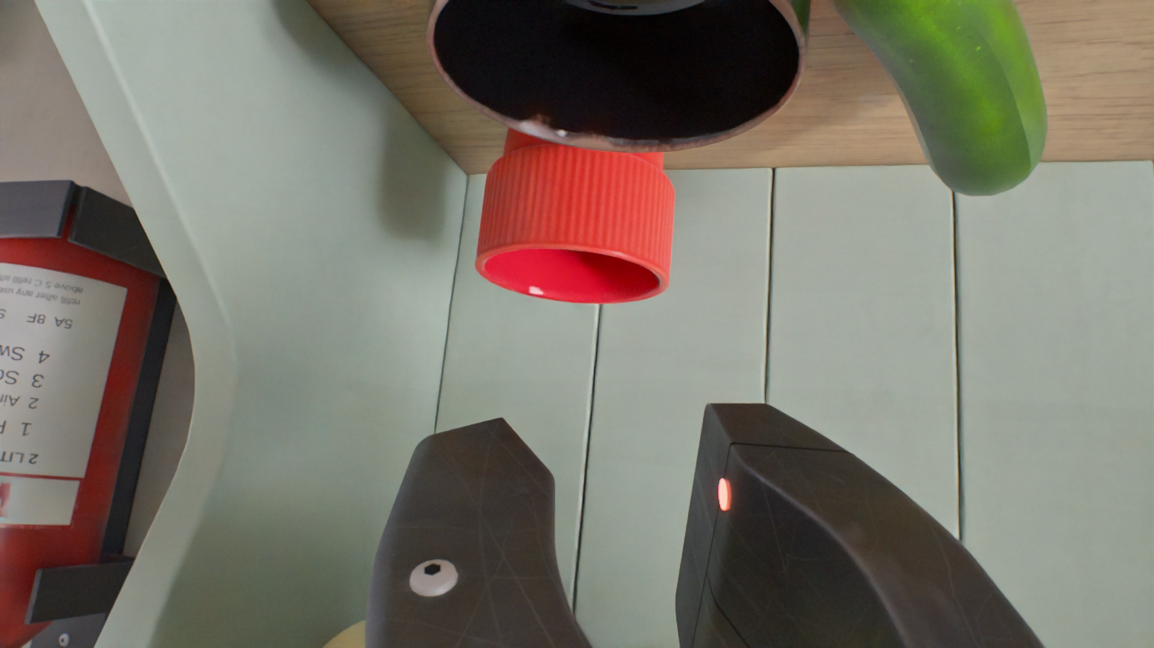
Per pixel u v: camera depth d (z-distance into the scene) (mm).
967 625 87
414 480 116
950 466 357
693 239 418
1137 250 357
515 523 103
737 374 394
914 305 379
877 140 376
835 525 103
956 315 375
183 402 526
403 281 393
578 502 400
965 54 236
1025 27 280
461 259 453
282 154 295
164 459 519
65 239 451
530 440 415
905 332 377
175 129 242
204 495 263
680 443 393
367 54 344
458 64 236
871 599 93
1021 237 373
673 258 418
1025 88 257
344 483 345
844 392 378
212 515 264
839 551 100
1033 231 372
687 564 159
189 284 264
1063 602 332
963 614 88
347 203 340
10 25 675
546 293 357
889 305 382
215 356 275
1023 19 276
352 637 212
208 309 268
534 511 106
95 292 458
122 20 221
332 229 330
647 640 374
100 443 462
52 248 447
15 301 435
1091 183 370
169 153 240
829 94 340
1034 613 334
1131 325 351
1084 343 354
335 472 338
